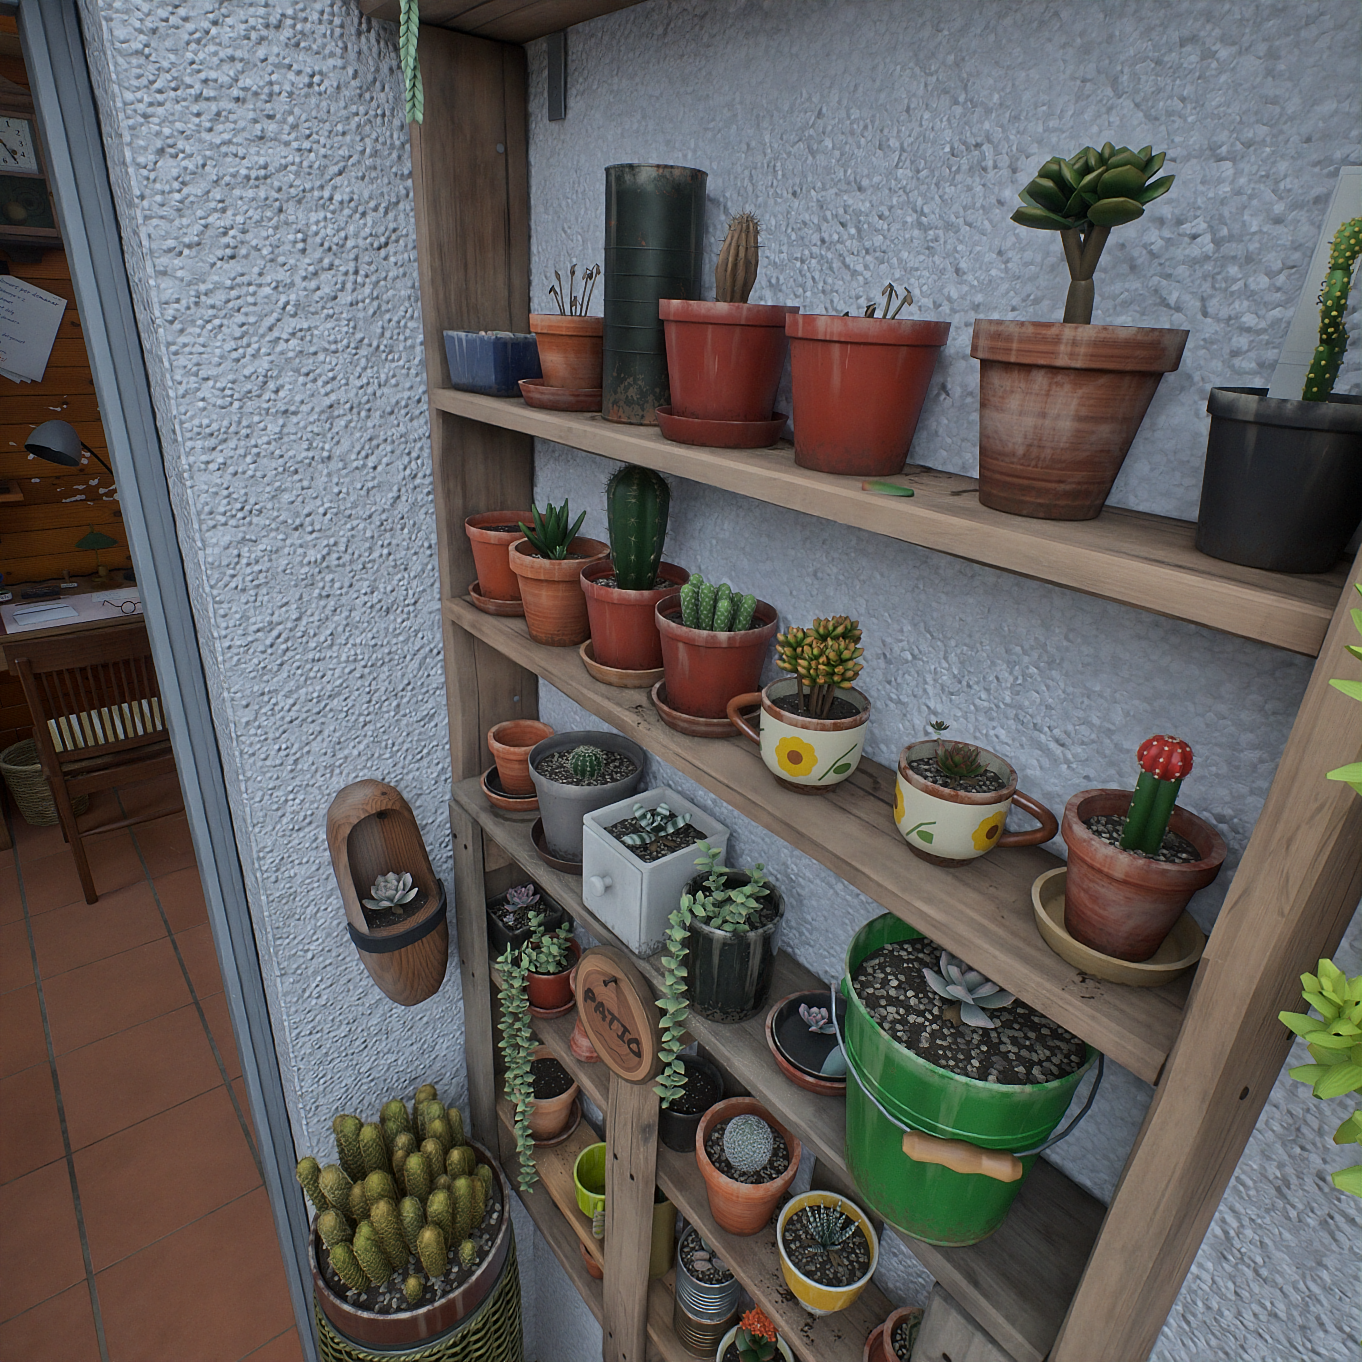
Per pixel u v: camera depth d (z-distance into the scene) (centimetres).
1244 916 31.3
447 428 81.8
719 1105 76.7
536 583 73.8
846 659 51.7
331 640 87.6
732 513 67.4
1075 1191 54.5
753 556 66.7
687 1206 76.9
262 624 82.7
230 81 66.9
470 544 87.5
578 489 83.9
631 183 56.5
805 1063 61.6
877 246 52.1
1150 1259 37.7
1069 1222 52.6
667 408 59.5
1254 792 42.4
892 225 51.1
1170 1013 39.6
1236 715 42.3
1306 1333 46.2
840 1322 68.5
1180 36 37.9
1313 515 31.9
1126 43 39.6
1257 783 42.2
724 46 57.9
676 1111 79.5
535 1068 109.6
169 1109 205.0
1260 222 37.2
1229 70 36.9
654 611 67.0
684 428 54.5
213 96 66.5
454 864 99.3
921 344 44.3
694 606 61.2
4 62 267.7
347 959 102.4
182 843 300.7
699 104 60.7
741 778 57.3
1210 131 37.9
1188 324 40.2
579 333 66.3
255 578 80.9
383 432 83.6
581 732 86.6
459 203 75.4
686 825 76.2
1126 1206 37.8
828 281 55.5
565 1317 142.0
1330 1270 44.6
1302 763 28.6
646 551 67.1
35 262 284.2
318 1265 98.1
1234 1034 32.3
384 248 78.0
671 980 63.3
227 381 73.8
